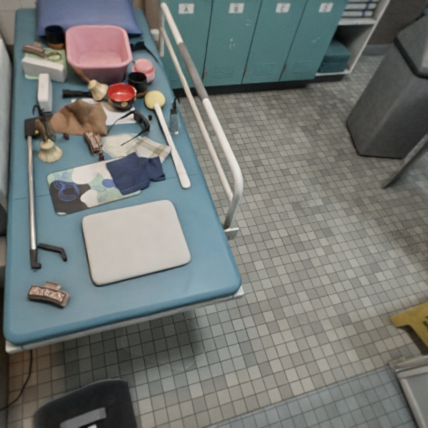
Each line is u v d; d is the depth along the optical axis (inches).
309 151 86.13
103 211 42.82
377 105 79.93
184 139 52.10
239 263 65.27
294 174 80.80
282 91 99.79
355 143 88.58
